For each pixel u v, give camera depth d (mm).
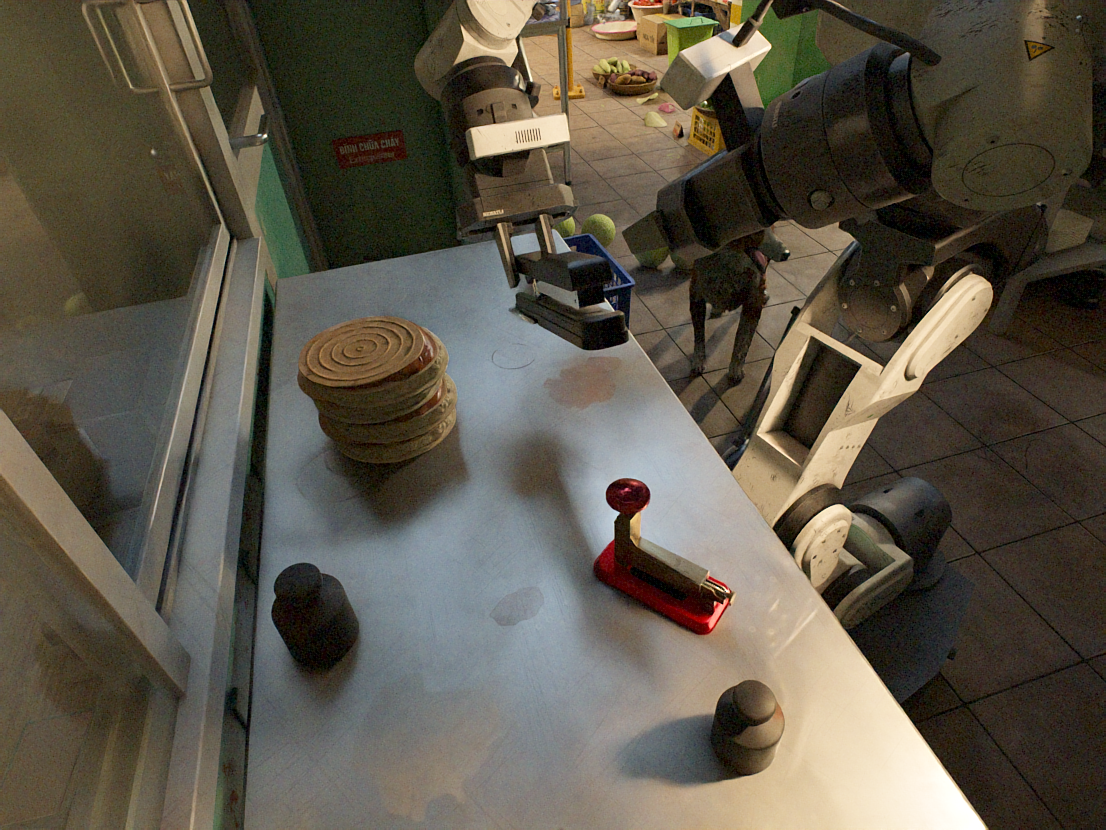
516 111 648
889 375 800
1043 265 2226
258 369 859
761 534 599
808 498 906
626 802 436
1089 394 2037
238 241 1011
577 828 426
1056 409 1993
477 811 437
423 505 651
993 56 314
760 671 500
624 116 4477
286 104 1843
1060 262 2235
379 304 959
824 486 923
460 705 493
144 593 478
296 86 1824
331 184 2005
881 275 801
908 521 1257
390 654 529
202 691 449
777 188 408
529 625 542
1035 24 309
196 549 545
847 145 369
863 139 362
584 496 648
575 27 6914
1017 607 1495
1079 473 1792
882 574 1183
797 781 440
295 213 1759
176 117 870
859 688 486
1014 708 1324
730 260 1847
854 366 870
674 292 2650
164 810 392
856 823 419
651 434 711
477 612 554
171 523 552
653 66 5484
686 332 2426
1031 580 1546
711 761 453
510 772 455
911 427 1969
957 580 1358
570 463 684
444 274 1018
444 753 467
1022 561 1587
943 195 347
